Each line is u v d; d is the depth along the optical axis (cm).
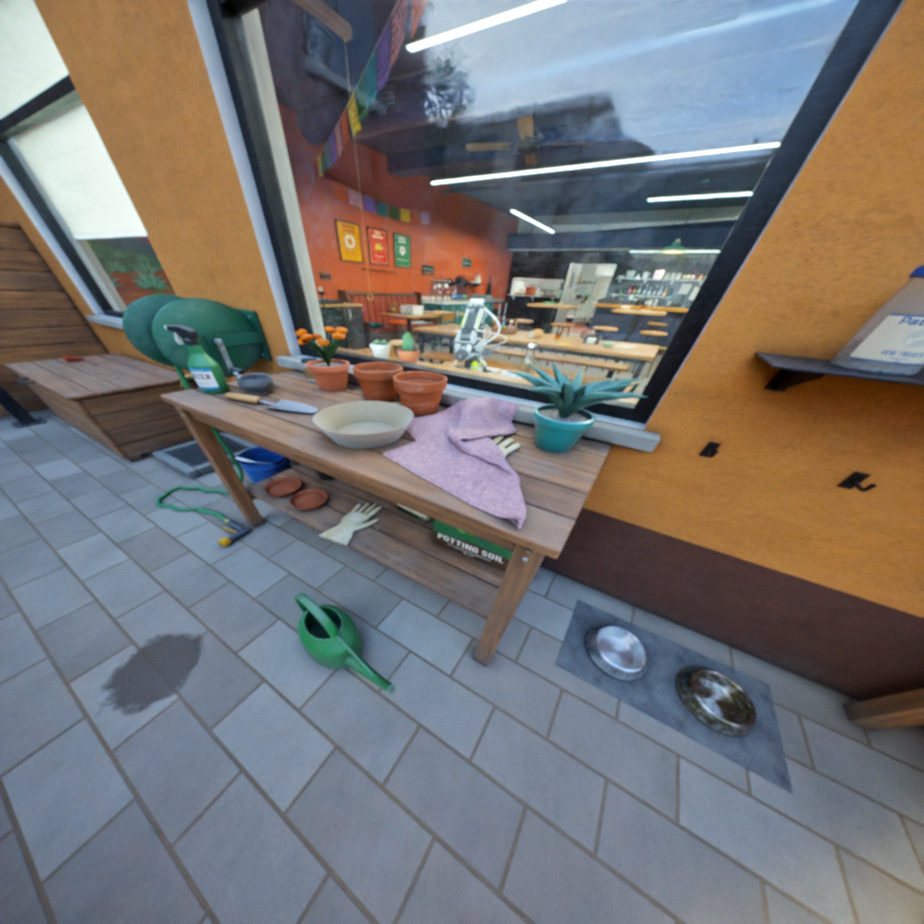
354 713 85.3
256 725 82.0
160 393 187.1
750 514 78.6
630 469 87.8
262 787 72.1
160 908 57.8
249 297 128.0
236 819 67.7
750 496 76.2
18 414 224.8
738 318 59.3
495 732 83.0
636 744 82.1
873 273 48.8
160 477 179.2
